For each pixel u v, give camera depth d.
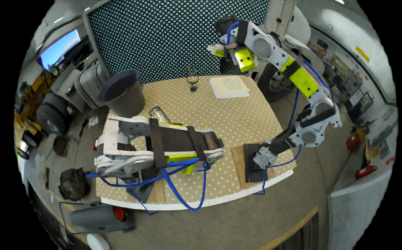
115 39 0.428
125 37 0.452
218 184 0.471
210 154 0.263
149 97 0.743
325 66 3.541
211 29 0.565
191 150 0.215
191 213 0.928
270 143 0.385
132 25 0.405
